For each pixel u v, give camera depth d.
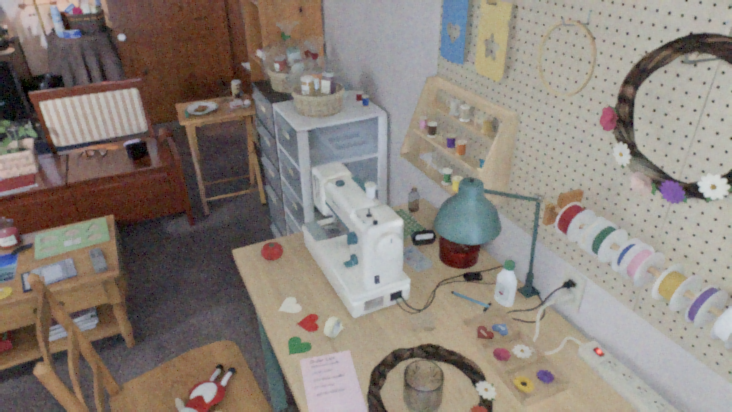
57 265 2.112
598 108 1.115
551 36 1.186
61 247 2.214
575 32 1.122
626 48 1.019
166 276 2.759
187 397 1.551
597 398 1.164
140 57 4.300
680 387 1.123
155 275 2.768
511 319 1.343
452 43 1.542
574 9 1.110
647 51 0.980
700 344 1.027
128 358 2.269
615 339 1.263
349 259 1.483
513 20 1.286
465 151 1.510
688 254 1.004
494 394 1.124
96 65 4.405
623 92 0.966
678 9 0.908
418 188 2.014
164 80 4.469
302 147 1.964
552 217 1.200
